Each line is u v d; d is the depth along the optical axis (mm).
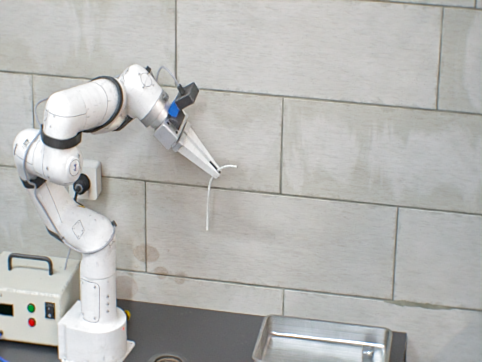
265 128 2993
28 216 3174
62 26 3010
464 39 2845
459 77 2872
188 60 2978
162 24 2964
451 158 2931
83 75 3037
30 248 3199
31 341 2971
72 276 3009
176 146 2879
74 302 3037
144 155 3068
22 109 3092
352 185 2994
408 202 2981
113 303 2901
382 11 2861
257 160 3020
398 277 3041
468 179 2938
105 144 3078
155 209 3104
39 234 3183
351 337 3013
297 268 3082
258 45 2937
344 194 3004
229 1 2919
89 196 3078
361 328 3004
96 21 2991
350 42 2895
